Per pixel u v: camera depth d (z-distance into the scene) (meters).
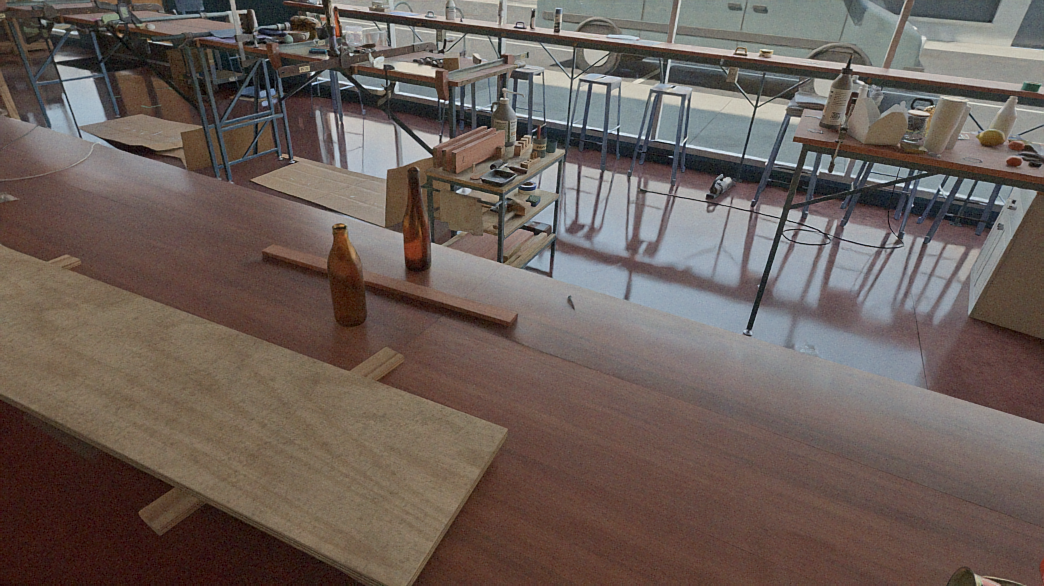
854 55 7.512
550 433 0.858
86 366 0.889
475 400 0.912
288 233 1.384
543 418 0.885
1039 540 0.740
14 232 1.317
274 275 1.212
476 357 1.007
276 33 4.117
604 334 1.088
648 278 3.509
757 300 2.922
